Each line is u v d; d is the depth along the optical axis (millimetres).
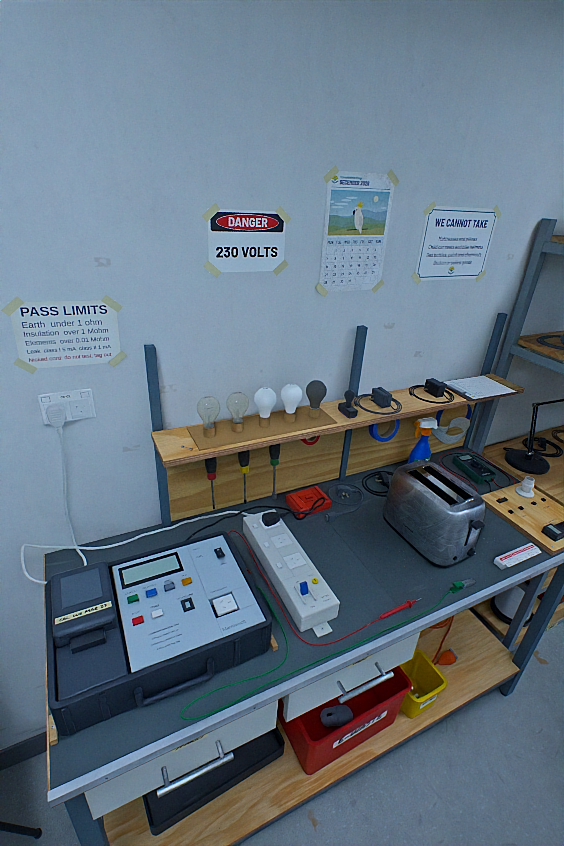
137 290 1006
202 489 1308
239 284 1108
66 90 797
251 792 1323
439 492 1242
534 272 1511
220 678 918
